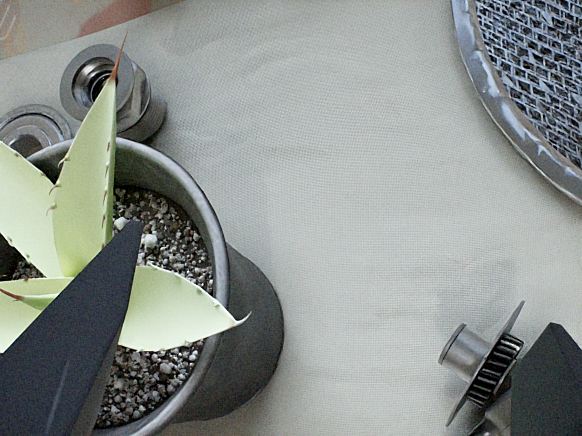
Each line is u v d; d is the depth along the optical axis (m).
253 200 0.440
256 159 0.445
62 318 0.081
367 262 0.414
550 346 0.105
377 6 0.443
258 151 0.445
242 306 0.355
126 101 0.434
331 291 0.416
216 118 0.457
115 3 0.496
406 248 0.410
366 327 0.407
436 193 0.411
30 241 0.335
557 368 0.103
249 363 0.376
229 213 0.442
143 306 0.313
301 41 0.452
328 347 0.411
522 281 0.389
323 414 0.404
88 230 0.314
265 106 0.450
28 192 0.337
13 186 0.337
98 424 0.334
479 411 0.382
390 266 0.410
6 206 0.335
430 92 0.424
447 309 0.397
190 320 0.295
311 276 0.421
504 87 0.404
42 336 0.078
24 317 0.323
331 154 0.432
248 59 0.459
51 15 0.510
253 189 0.441
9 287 0.317
